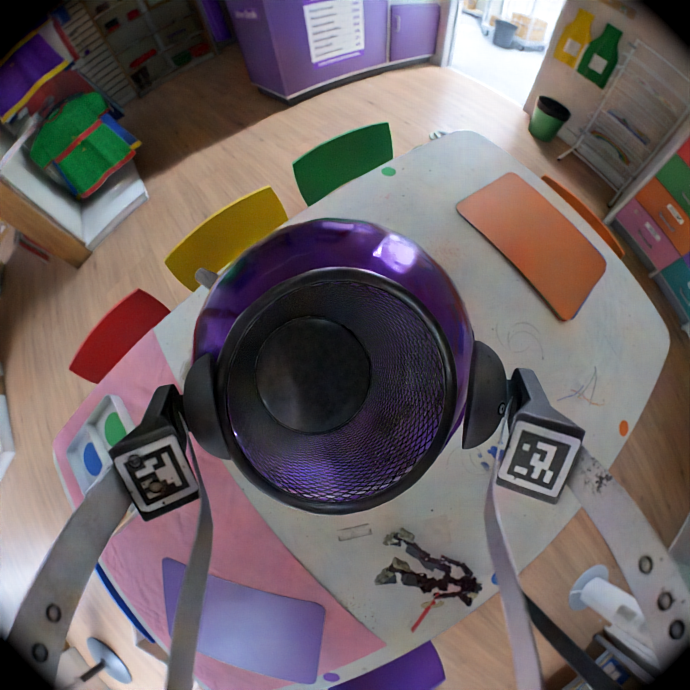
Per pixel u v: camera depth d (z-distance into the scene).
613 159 1.129
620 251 0.470
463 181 0.512
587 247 0.453
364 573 0.344
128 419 0.407
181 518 0.374
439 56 1.554
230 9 0.872
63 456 0.405
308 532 0.366
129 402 0.429
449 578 0.303
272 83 1.355
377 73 1.589
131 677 0.588
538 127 1.269
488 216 0.477
